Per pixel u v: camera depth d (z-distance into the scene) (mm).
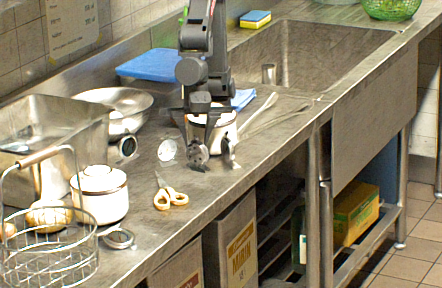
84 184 2218
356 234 3454
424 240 3792
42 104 2567
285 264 3334
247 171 2466
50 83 2683
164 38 3139
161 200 2343
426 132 4150
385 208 3705
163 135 2692
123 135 2639
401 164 3607
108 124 2465
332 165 2939
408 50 3355
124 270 2062
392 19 3524
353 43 3527
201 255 2699
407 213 3994
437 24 3590
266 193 3514
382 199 3728
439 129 3991
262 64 3364
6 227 2102
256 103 2874
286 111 2810
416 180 4244
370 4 3643
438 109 3970
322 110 2806
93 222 2090
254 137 2654
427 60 4037
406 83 3400
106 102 2790
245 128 2682
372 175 3826
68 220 2223
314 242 2980
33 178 2264
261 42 3512
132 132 2651
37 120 2585
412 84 3457
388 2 3465
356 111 3033
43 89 2662
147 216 2274
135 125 2631
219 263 2794
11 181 2299
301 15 3643
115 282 2021
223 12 2632
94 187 2205
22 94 2591
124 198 2235
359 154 3110
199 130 2523
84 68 2804
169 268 2577
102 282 2023
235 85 3015
